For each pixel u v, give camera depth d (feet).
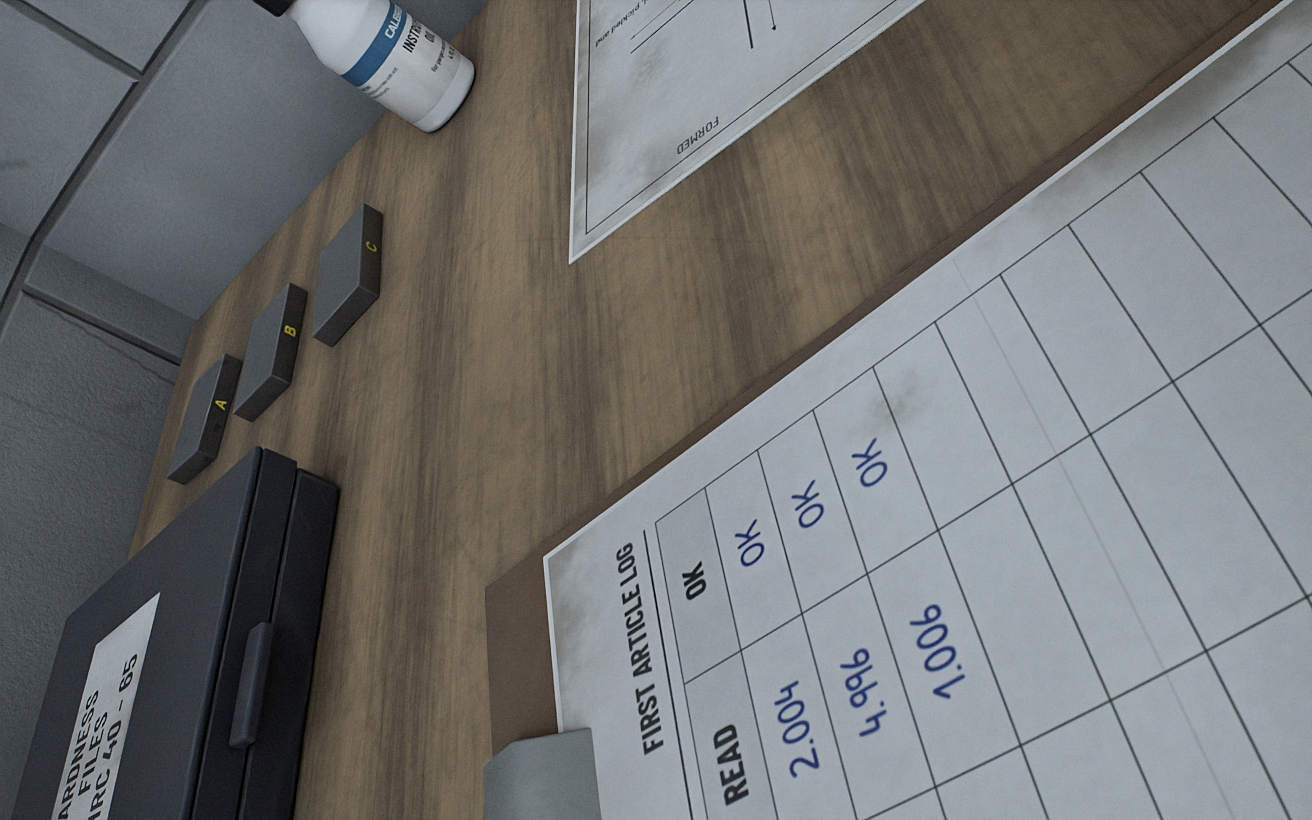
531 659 0.921
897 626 0.655
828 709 0.667
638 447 0.955
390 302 1.548
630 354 1.028
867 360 0.773
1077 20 0.775
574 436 1.039
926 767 0.598
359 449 1.405
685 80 1.179
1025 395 0.657
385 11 1.588
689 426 0.914
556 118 1.397
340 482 1.405
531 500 1.046
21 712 1.742
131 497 2.113
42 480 1.984
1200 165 0.628
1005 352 0.683
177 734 1.121
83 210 2.186
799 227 0.920
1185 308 0.597
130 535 2.069
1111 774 0.518
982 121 0.807
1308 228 0.558
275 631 1.216
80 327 2.218
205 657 1.151
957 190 0.796
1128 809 0.504
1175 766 0.497
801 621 0.714
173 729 1.135
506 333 1.236
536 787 0.795
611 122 1.268
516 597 0.977
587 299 1.133
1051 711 0.557
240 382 1.800
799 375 0.820
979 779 0.571
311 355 1.706
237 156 2.116
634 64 1.292
